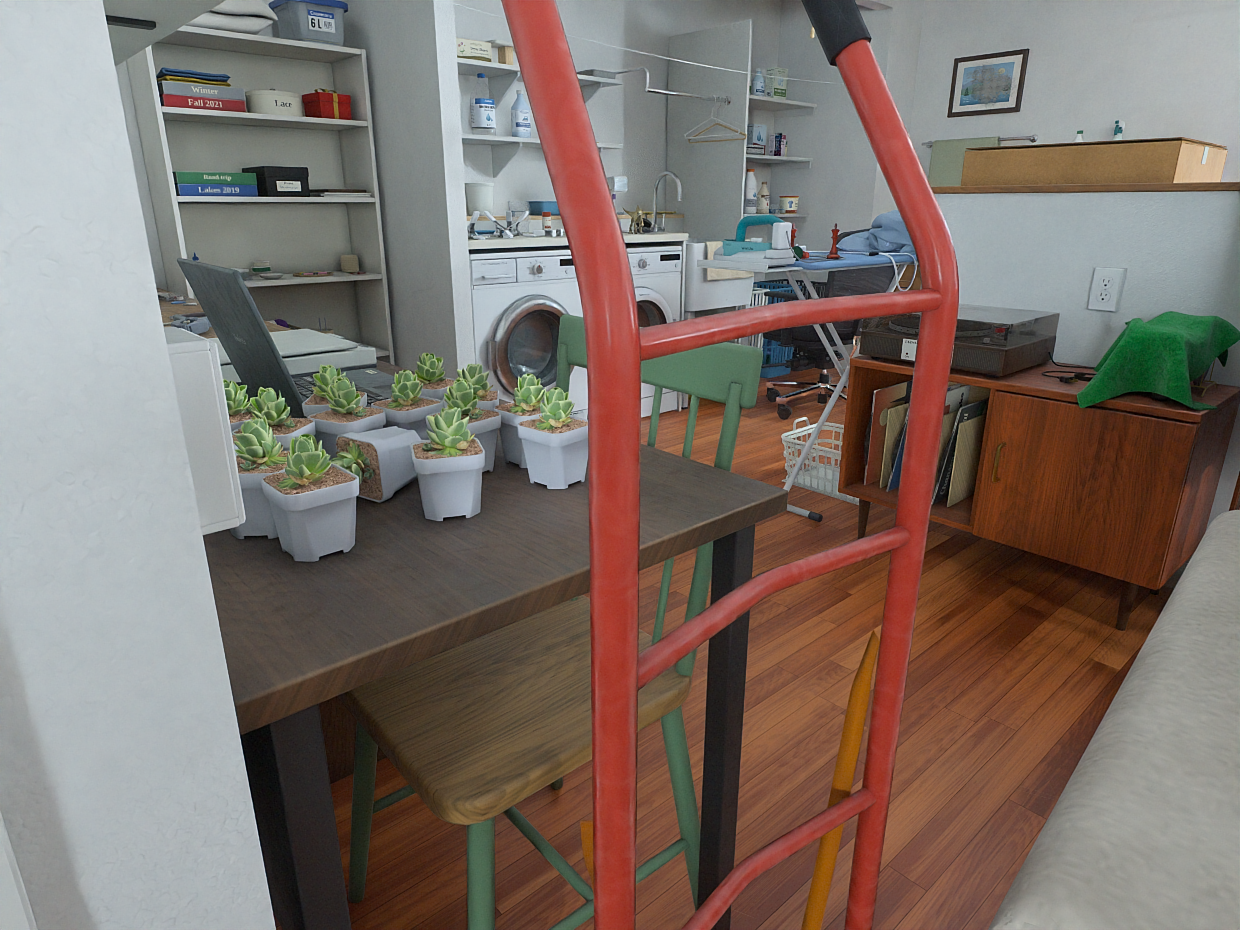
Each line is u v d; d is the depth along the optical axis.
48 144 0.348
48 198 0.352
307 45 2.899
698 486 0.877
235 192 2.876
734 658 0.911
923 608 2.108
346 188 3.381
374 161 3.164
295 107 2.968
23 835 0.408
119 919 0.453
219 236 3.113
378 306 3.395
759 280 5.471
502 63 3.593
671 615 2.070
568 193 0.341
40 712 0.400
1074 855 0.709
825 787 1.460
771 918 1.191
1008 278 2.379
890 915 1.197
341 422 0.891
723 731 0.940
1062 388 1.973
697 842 1.114
